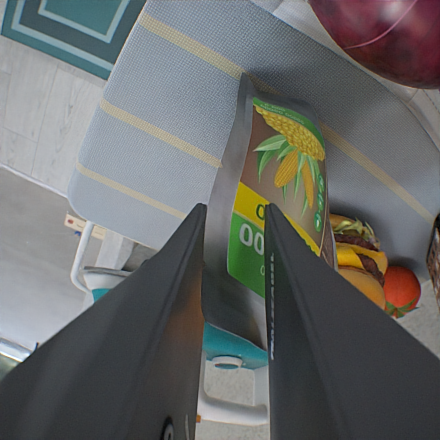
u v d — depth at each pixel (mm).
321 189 137
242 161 109
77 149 1321
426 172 195
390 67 85
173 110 180
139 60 157
